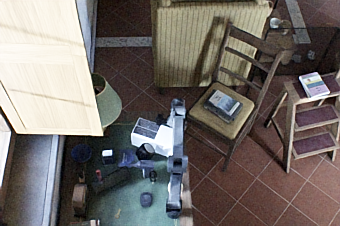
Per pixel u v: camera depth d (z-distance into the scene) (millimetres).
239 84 3264
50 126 1797
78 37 1308
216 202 2897
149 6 4004
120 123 2334
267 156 3125
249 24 2690
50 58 1397
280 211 2881
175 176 1810
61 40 1325
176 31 2701
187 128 3046
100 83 2124
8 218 1739
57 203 2040
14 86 1542
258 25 2704
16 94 1588
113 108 2021
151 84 3465
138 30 3814
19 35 1306
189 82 3197
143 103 3350
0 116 1725
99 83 2126
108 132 2263
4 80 1511
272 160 3107
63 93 1580
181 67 3030
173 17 2591
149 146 2171
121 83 3455
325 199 2948
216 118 2742
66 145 2311
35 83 1525
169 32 2705
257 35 2786
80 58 1396
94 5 3777
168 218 2034
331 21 4004
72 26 1266
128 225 2005
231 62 3018
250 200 2917
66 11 1213
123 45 3699
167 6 2543
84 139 2264
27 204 1777
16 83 1526
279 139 3215
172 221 2026
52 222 1922
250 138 3210
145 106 3334
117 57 3614
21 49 1359
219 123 2723
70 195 2078
